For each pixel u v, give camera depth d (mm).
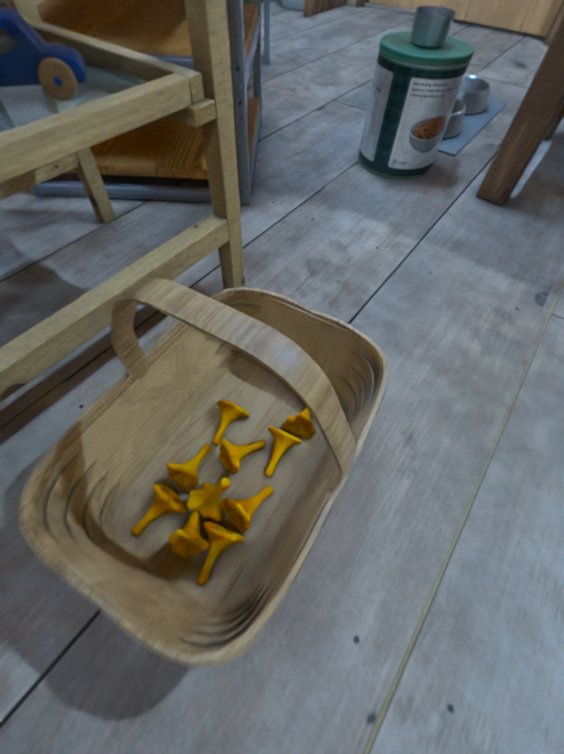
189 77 371
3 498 438
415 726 333
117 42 654
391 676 353
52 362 403
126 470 429
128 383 388
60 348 402
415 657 362
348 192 871
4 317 605
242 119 679
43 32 454
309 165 940
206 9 341
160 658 356
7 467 460
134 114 344
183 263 493
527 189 905
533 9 1675
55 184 800
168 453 472
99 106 319
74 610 376
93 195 713
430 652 365
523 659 364
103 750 318
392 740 327
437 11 754
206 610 366
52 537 315
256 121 957
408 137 832
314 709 338
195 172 788
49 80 351
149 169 785
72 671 348
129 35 681
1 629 365
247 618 311
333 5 1932
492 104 1215
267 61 1376
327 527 431
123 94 337
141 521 411
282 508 436
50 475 341
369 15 1894
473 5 1781
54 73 348
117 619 263
